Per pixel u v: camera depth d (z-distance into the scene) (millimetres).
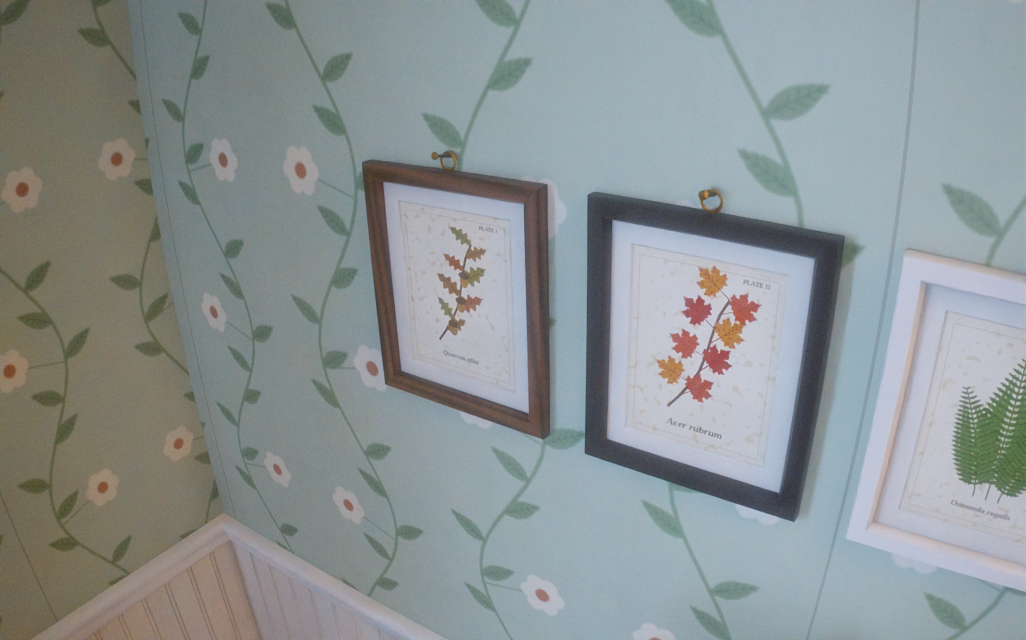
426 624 1200
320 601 1370
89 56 1032
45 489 1124
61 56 993
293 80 915
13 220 995
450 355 931
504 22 725
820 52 574
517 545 999
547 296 817
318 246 1000
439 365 949
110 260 1154
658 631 915
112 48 1061
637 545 881
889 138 569
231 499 1426
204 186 1101
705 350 734
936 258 573
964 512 637
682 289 724
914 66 536
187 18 989
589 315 779
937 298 587
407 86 820
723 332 716
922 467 647
